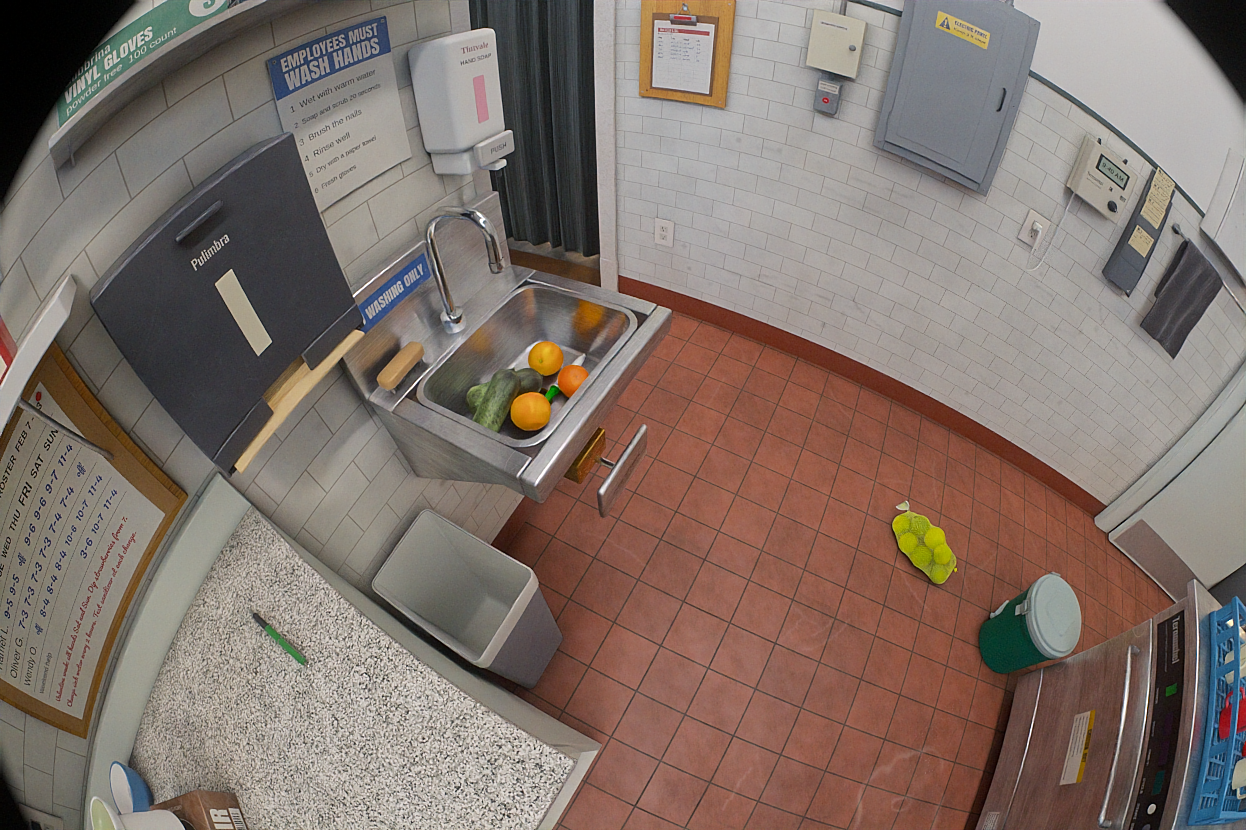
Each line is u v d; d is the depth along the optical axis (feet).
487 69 1.460
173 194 0.717
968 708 3.914
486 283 2.669
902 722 3.904
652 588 4.648
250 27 0.471
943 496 5.285
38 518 0.475
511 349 2.817
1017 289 3.804
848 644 4.357
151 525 1.116
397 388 2.216
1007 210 3.203
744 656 4.308
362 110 1.281
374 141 1.456
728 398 5.934
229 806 0.925
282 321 1.275
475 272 2.525
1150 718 1.566
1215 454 2.612
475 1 3.806
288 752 1.168
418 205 1.957
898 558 4.847
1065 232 2.906
